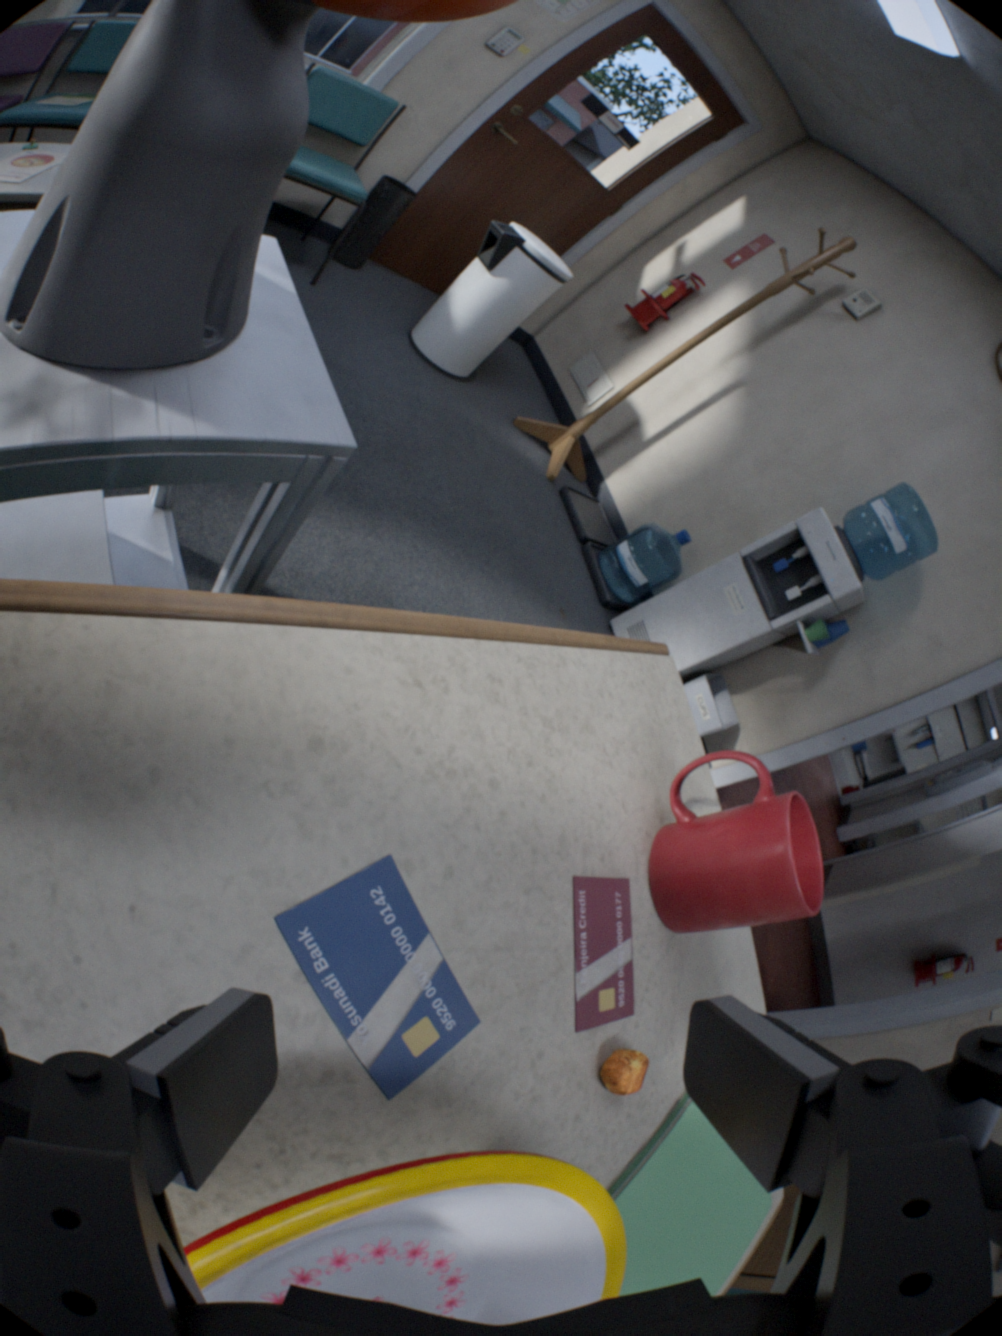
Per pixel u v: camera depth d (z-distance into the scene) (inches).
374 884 6.69
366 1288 2.83
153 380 9.70
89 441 8.09
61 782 4.26
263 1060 2.44
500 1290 3.58
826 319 57.30
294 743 6.77
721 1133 1.97
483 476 69.04
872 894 90.32
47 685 4.47
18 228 6.09
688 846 10.95
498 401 83.79
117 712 5.09
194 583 34.09
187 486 36.02
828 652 63.07
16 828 3.63
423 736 8.45
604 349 91.37
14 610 4.36
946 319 41.34
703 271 72.64
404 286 80.18
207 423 10.63
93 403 8.27
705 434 76.66
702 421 76.87
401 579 50.07
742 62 31.29
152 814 4.98
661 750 14.11
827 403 60.13
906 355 48.51
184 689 5.87
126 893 4.36
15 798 3.74
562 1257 3.97
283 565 40.67
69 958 3.50
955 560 47.96
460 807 8.40
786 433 65.97
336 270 66.04
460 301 63.64
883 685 56.73
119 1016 3.59
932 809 127.96
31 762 4.04
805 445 63.85
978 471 43.47
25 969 3.02
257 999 2.57
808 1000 88.01
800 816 11.05
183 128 4.31
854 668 60.07
